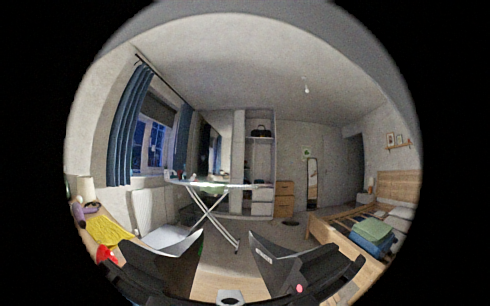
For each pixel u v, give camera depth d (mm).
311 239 1343
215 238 1528
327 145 2817
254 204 2431
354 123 2157
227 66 1289
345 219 1328
